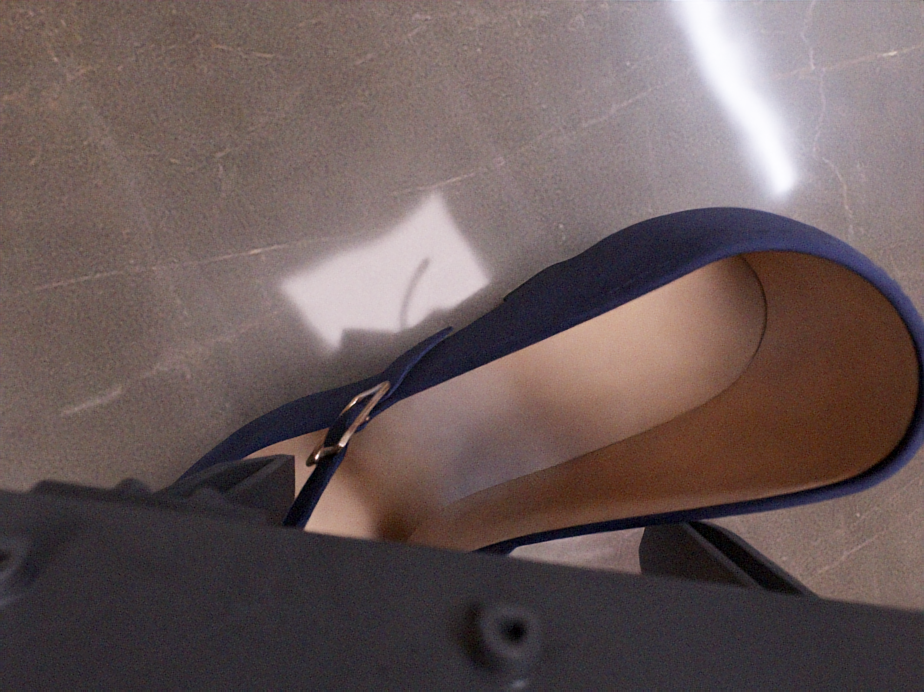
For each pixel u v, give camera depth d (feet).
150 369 0.600
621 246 0.344
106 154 0.583
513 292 0.621
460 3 0.614
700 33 0.646
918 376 0.250
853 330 0.324
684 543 0.314
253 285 0.607
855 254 0.240
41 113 0.574
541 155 0.634
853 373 0.322
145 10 0.579
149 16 0.580
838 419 0.318
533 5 0.623
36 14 0.568
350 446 0.599
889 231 0.687
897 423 0.266
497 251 0.635
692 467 0.381
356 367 0.625
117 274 0.591
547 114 0.632
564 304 0.322
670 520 0.328
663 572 0.337
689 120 0.650
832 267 0.315
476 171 0.627
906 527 0.714
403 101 0.613
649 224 0.356
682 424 0.450
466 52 0.618
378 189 0.616
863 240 0.684
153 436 0.605
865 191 0.680
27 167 0.575
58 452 0.595
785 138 0.665
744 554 0.313
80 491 0.168
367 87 0.608
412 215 0.622
